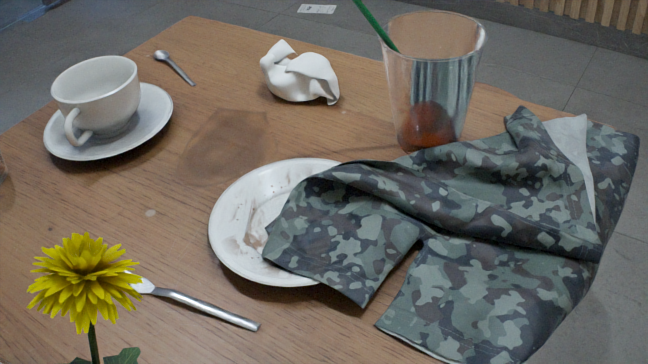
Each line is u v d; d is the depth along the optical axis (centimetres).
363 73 68.7
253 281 46.2
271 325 42.9
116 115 58.1
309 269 44.4
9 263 49.2
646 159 156.1
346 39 218.2
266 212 51.2
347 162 51.0
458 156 52.0
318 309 43.8
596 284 125.8
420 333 40.9
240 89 67.9
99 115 57.1
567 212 48.8
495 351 38.7
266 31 227.9
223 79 69.9
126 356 26.5
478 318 40.8
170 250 49.3
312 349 41.1
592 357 112.3
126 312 44.5
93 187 56.3
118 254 22.0
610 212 50.9
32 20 258.5
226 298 45.1
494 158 51.4
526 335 39.4
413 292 43.6
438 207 48.0
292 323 42.9
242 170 56.6
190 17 84.1
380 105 63.4
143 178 56.8
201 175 56.5
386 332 41.5
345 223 47.6
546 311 40.9
